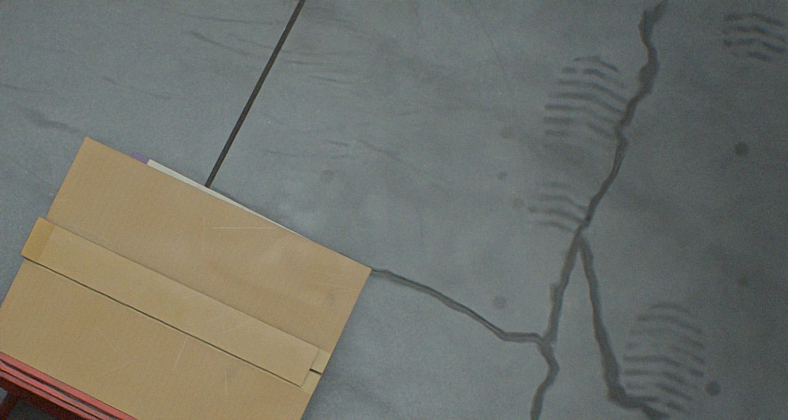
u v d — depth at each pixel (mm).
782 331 2178
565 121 2213
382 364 2173
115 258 1821
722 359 2173
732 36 2230
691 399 2166
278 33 2231
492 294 2185
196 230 1828
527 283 2186
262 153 2209
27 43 2229
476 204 2200
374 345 2176
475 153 2209
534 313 2181
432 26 2232
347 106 2218
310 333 1813
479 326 2179
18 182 2205
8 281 2187
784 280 2187
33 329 1814
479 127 2214
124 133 2213
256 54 2227
